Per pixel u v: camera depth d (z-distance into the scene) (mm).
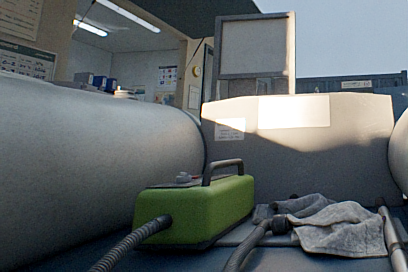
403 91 7345
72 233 525
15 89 476
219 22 1918
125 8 2703
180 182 605
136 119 691
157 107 843
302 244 529
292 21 1876
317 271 448
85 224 543
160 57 5258
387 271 440
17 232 425
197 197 534
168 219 518
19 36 1762
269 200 891
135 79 5209
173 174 768
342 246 501
